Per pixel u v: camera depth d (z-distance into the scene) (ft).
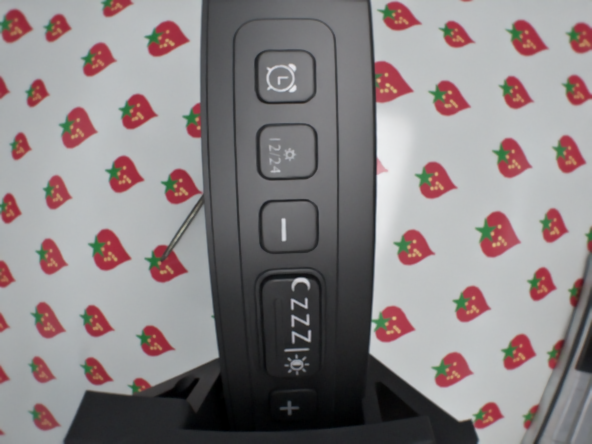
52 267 1.186
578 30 1.065
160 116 1.142
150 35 1.128
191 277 1.165
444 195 1.122
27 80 1.153
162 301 1.173
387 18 1.097
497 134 1.104
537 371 1.140
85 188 1.164
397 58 1.104
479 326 1.140
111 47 1.135
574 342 1.076
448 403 1.158
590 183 1.095
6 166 1.174
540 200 1.109
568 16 1.063
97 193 1.163
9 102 1.161
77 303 1.188
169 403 0.255
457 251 1.130
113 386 1.201
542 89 1.085
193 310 1.171
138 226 1.163
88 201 1.166
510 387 1.147
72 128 1.155
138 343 1.186
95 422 0.233
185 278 1.166
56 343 1.203
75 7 1.131
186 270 1.164
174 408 0.250
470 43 1.089
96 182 1.161
